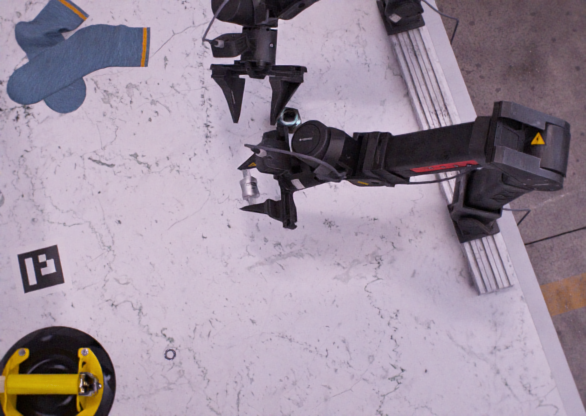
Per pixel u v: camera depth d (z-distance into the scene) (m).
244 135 1.676
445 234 1.617
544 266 2.392
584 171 2.458
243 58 1.506
